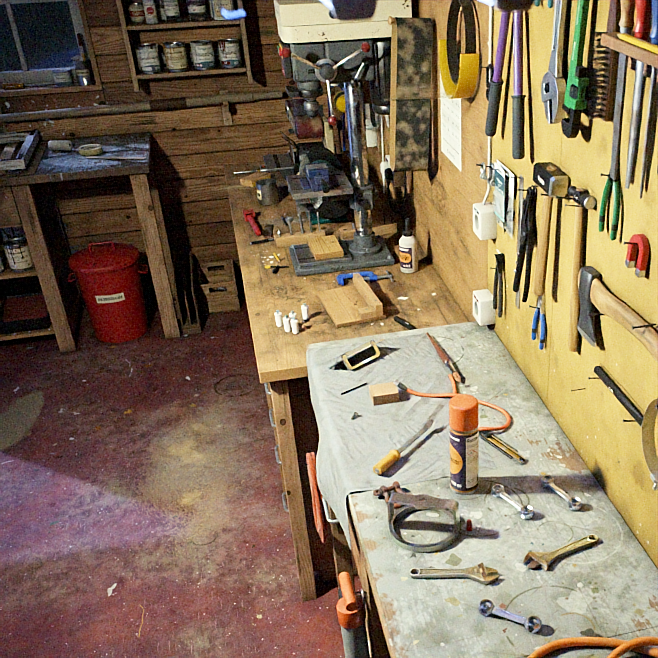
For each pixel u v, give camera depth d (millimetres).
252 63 4282
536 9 1649
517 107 1741
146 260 4660
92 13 3990
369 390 1992
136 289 4243
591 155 1510
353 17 477
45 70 4152
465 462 1648
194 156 4443
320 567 2834
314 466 2330
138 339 4335
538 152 1757
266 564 2940
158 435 3609
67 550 3016
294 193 2671
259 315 2568
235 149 4479
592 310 1576
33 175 3753
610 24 1326
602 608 1430
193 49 4011
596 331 1611
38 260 3972
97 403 3830
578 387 1746
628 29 1244
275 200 3383
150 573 2912
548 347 1883
